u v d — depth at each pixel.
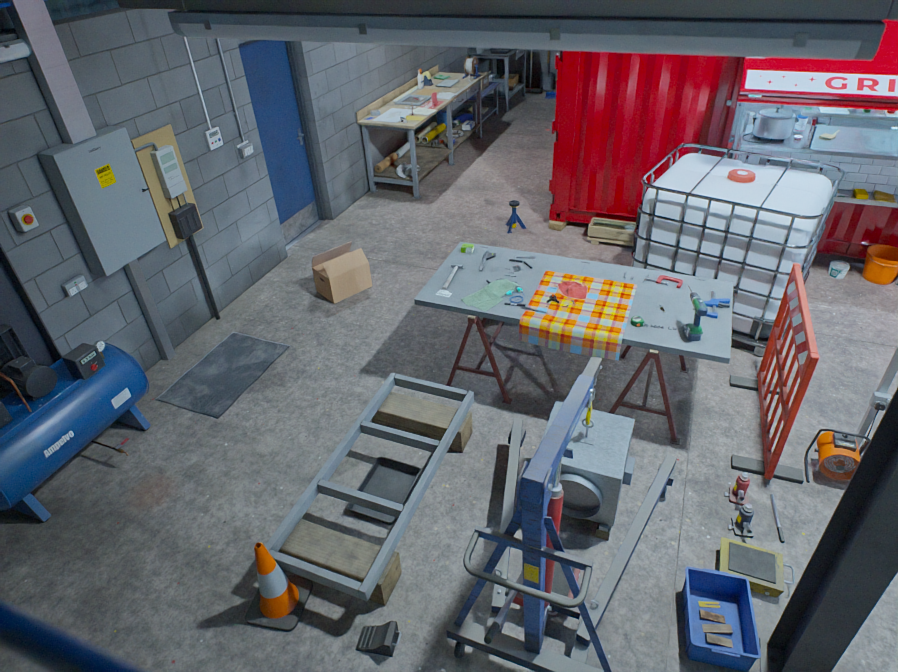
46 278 3.865
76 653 0.369
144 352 4.707
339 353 4.842
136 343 4.619
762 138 5.273
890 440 2.012
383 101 7.429
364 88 7.005
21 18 3.370
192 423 4.253
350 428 4.144
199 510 3.633
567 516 3.484
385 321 5.183
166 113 4.494
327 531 3.239
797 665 2.467
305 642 2.955
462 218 6.783
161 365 4.814
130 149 4.105
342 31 1.569
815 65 4.093
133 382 3.977
